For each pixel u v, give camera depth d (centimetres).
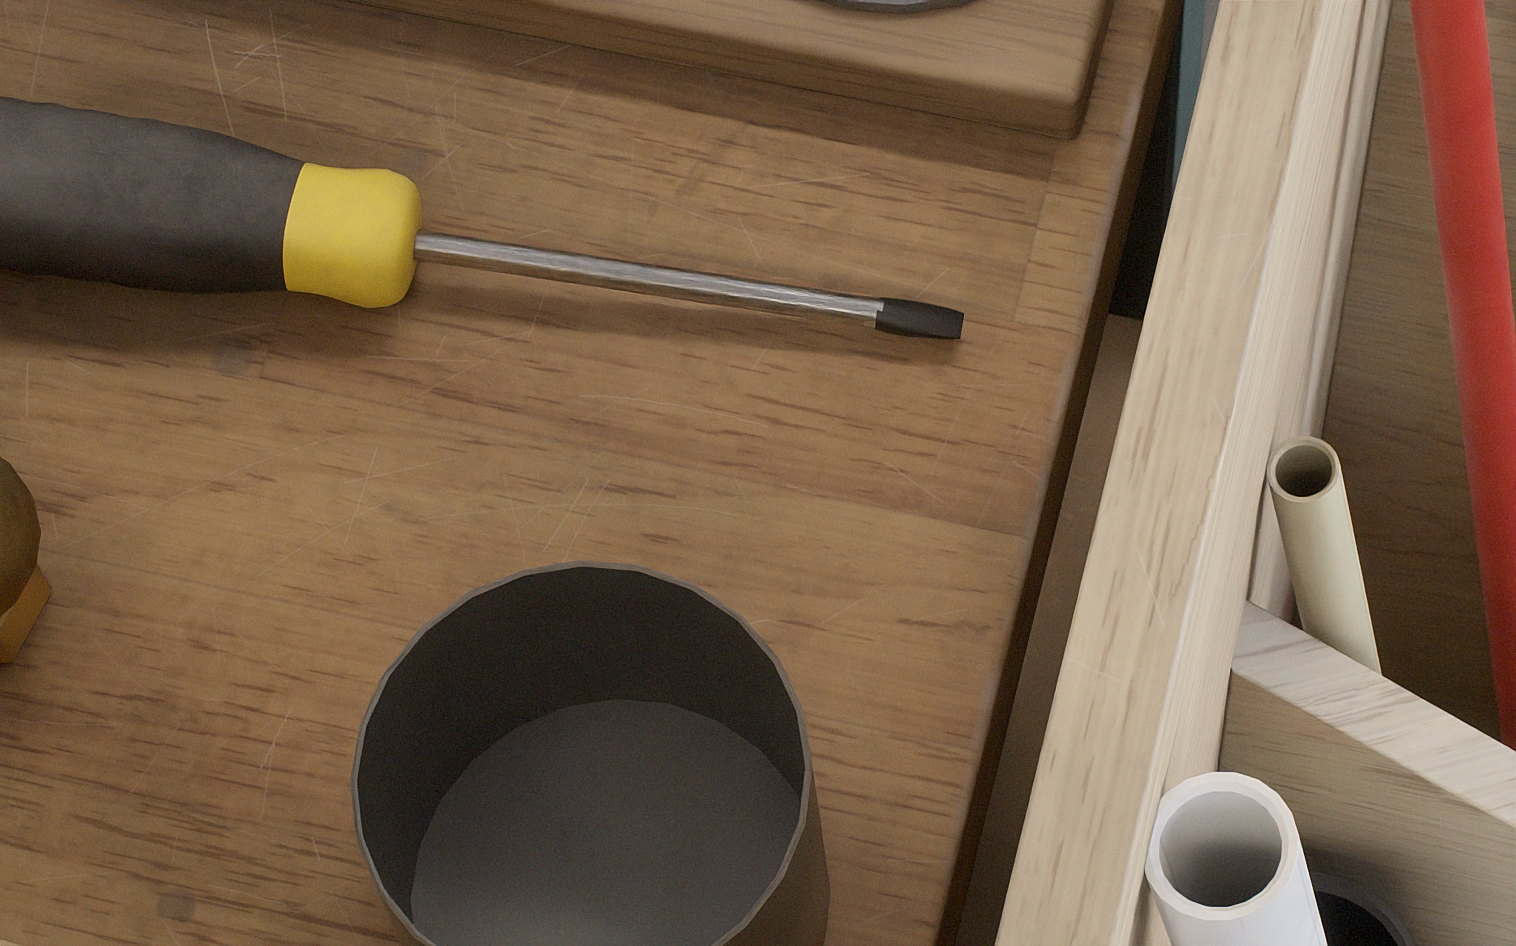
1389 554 142.7
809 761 69.0
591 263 79.6
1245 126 67.8
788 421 79.4
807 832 69.1
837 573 78.0
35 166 79.1
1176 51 131.1
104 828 76.7
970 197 81.1
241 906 76.0
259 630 78.2
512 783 76.2
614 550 78.5
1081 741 63.6
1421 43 88.0
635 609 72.4
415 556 78.7
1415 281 123.5
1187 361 66.1
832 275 80.6
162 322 81.1
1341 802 96.6
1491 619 115.8
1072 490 150.3
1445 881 99.9
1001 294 80.2
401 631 78.0
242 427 80.0
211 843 76.5
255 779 77.0
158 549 79.0
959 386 79.4
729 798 75.8
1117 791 63.2
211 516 79.3
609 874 75.4
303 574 78.6
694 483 78.9
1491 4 108.0
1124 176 81.5
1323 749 93.7
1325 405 131.9
